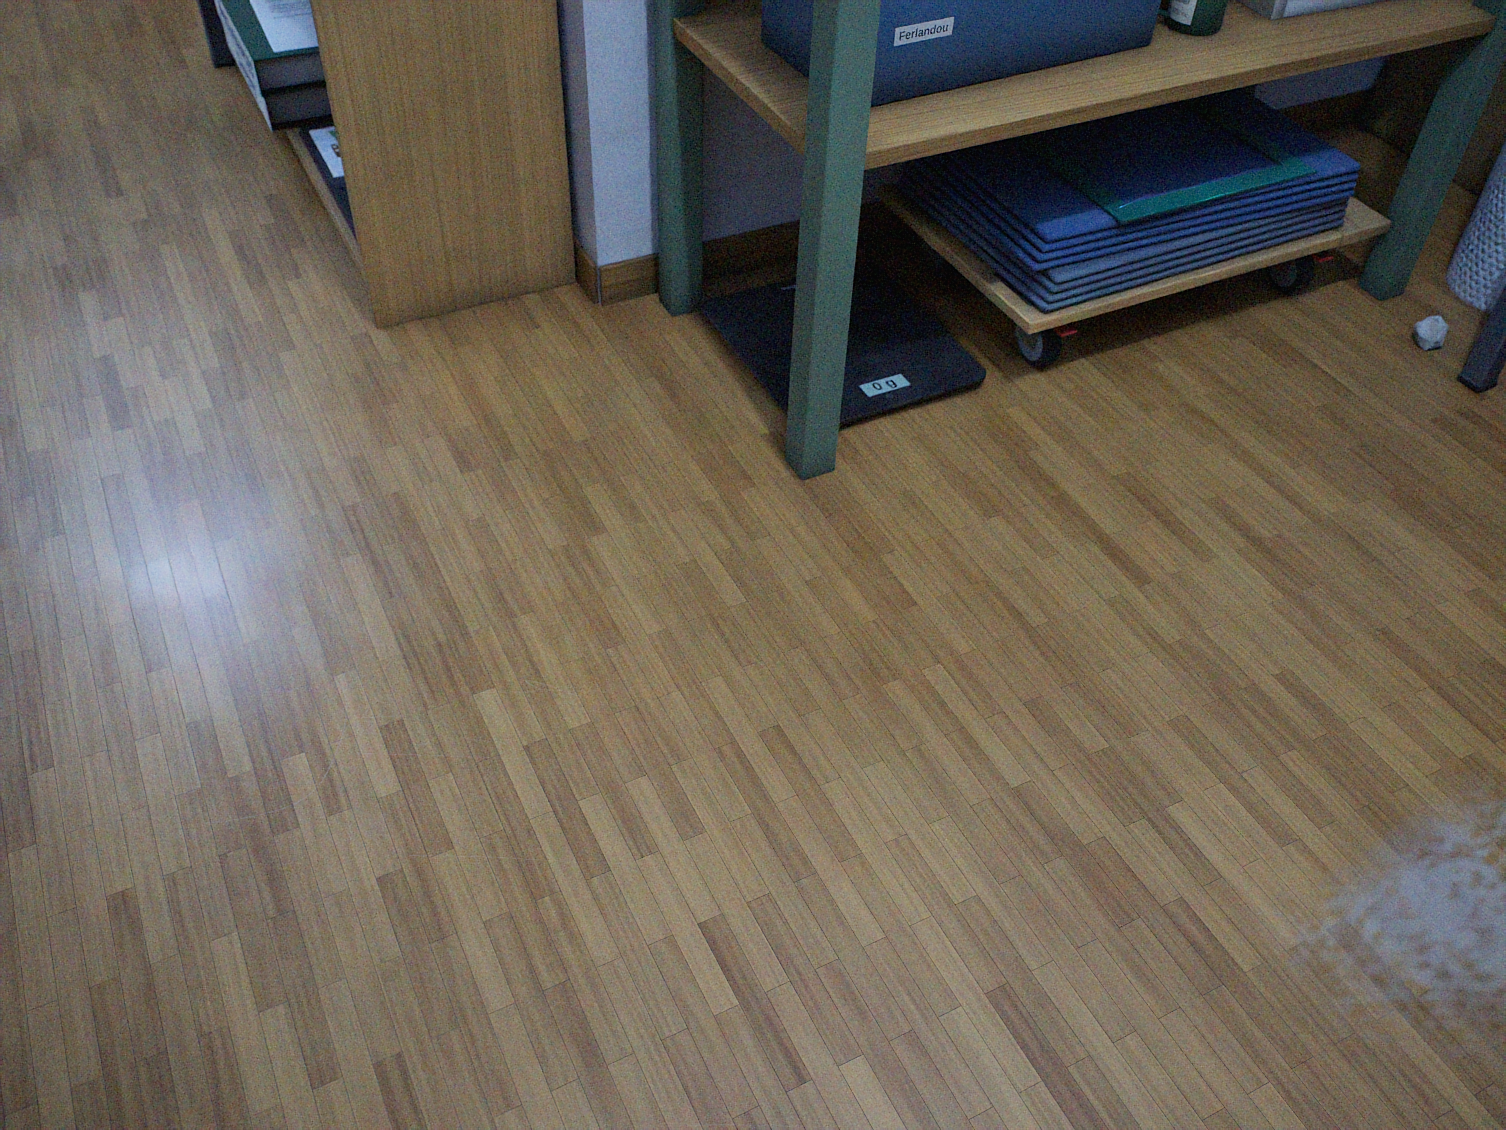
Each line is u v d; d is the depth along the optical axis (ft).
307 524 4.747
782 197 5.925
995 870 3.820
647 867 3.781
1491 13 5.215
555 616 4.471
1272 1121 3.323
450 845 3.808
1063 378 5.568
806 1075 3.361
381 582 4.553
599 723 4.149
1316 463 5.225
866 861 3.824
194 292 5.773
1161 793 4.040
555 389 5.375
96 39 7.567
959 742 4.151
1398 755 4.183
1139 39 4.811
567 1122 3.252
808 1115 3.288
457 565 4.627
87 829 3.799
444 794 3.934
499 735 4.100
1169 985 3.580
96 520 4.719
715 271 5.983
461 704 4.182
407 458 5.030
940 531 4.852
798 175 5.888
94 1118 3.214
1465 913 3.778
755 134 5.644
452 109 5.157
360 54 4.859
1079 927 3.697
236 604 4.453
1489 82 5.417
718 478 5.017
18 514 4.725
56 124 6.821
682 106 5.129
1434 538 4.932
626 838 3.848
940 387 5.357
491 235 5.591
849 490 4.997
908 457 5.152
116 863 3.723
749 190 5.816
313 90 6.325
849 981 3.552
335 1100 3.269
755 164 5.743
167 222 6.178
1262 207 5.443
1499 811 4.041
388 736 4.080
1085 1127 3.294
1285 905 3.774
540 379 5.420
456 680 4.252
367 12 4.776
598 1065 3.359
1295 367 5.692
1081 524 4.910
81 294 5.728
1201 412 5.435
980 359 5.643
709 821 3.902
